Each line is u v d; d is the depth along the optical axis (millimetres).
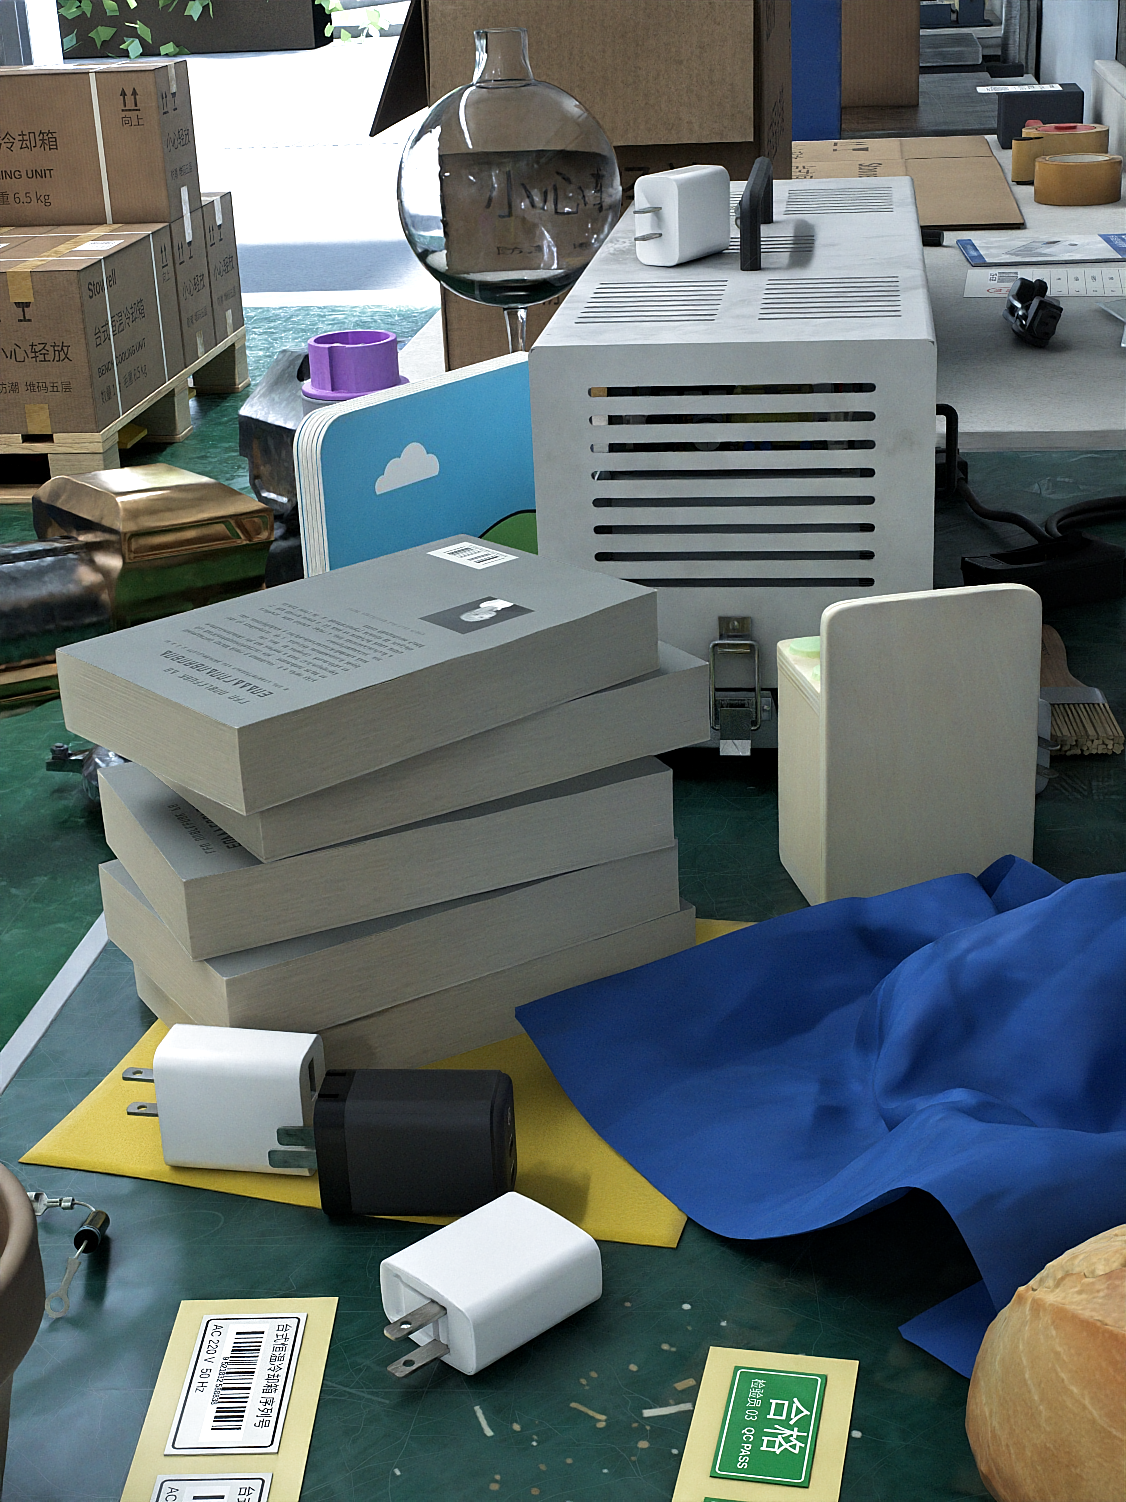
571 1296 617
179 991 745
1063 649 1104
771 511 932
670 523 940
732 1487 556
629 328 944
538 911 765
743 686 963
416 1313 599
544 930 769
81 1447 583
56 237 4666
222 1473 570
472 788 749
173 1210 686
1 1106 750
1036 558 1204
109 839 801
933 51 4734
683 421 983
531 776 761
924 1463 562
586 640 757
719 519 936
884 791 829
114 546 2668
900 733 821
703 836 932
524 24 1567
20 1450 583
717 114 1555
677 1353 608
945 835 840
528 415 1068
